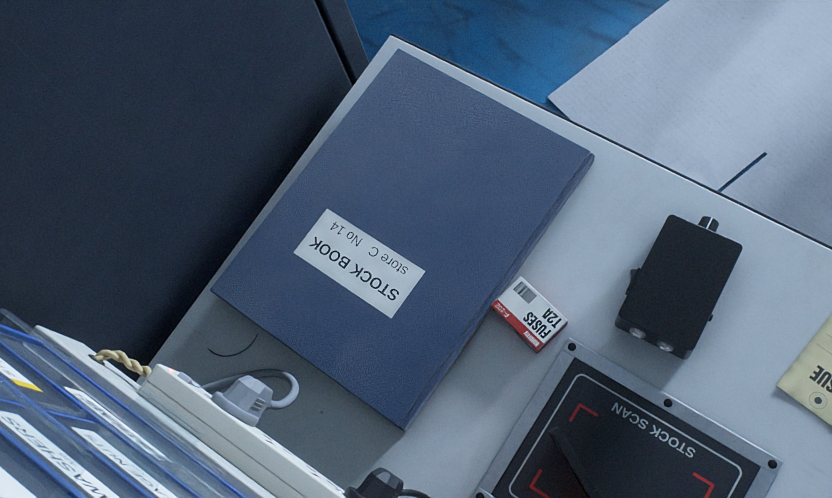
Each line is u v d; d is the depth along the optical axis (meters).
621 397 0.641
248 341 0.711
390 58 0.766
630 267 0.678
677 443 0.623
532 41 1.804
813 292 0.648
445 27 1.853
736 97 1.675
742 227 0.675
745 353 0.640
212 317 0.724
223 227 0.750
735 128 1.652
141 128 0.588
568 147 0.706
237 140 0.699
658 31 1.755
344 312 0.688
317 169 0.739
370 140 0.740
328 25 0.743
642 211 0.693
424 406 0.667
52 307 0.603
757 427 0.621
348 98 0.778
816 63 1.672
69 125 0.528
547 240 0.698
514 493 0.630
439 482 0.645
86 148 0.551
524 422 0.647
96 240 0.607
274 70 0.694
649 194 0.697
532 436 0.642
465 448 0.650
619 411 0.638
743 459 0.612
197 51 0.598
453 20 1.856
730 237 0.673
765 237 0.669
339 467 0.661
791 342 0.638
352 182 0.729
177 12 0.560
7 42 0.458
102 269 0.631
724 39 1.724
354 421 0.672
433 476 0.647
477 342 0.678
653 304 0.629
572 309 0.674
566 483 0.626
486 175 0.710
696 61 1.717
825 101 1.641
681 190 0.694
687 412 0.630
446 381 0.671
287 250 0.716
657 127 1.679
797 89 1.659
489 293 0.673
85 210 0.581
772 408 0.623
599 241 0.690
